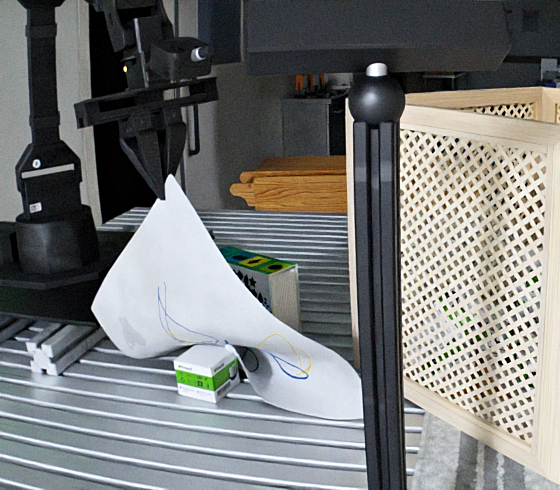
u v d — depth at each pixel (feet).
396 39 1.016
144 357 2.418
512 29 42.191
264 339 2.113
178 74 1.828
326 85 18.524
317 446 2.034
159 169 2.099
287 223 4.472
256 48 0.951
